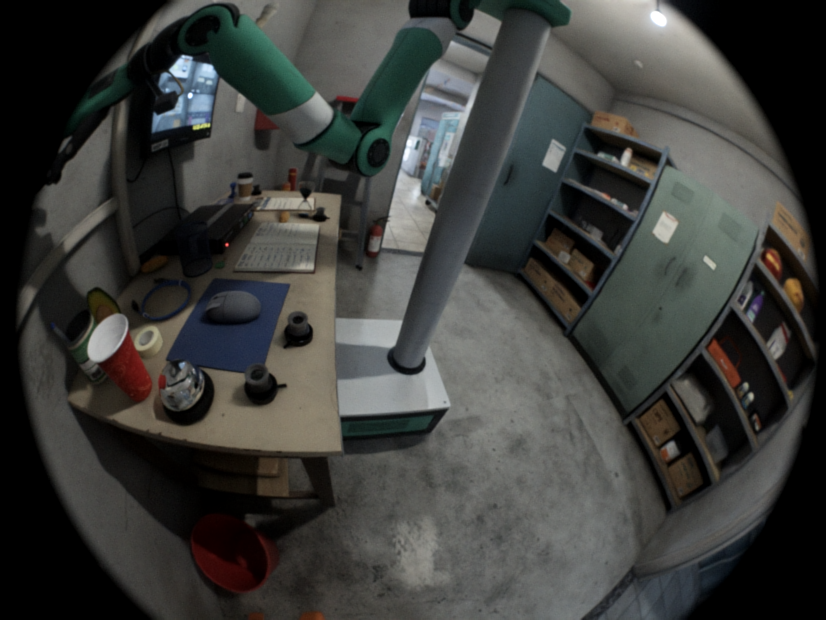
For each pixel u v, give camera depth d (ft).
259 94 0.570
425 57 0.972
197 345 0.942
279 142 4.530
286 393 0.968
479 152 1.573
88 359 0.392
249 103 2.263
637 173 4.019
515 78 1.145
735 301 2.118
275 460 1.986
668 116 2.930
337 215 2.607
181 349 0.883
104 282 0.695
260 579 1.174
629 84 3.383
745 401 1.551
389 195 6.358
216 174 2.184
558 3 0.491
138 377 0.571
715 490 1.421
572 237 7.581
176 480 1.308
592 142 5.852
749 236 1.388
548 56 3.779
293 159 4.959
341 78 3.848
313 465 1.107
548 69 4.124
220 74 0.387
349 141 1.075
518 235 8.073
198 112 1.053
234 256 1.570
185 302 1.062
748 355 1.928
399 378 3.019
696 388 3.050
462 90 16.319
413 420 2.954
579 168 6.554
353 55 3.464
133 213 0.892
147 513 0.656
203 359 0.906
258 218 2.140
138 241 1.046
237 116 2.106
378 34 3.147
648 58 1.560
